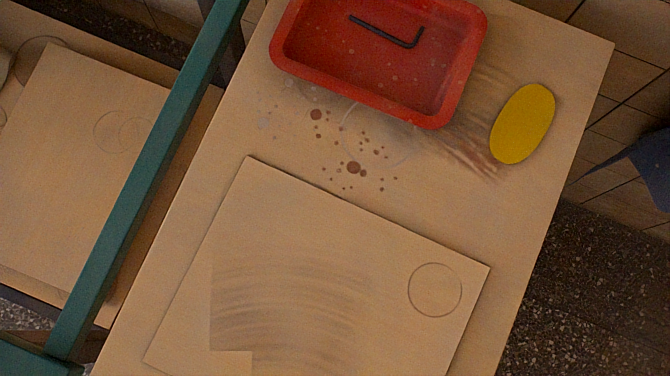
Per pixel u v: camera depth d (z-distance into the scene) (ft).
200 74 3.032
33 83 4.778
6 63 4.884
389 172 2.841
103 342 3.947
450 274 2.754
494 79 2.931
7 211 4.607
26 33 5.009
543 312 5.619
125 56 4.999
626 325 5.620
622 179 4.869
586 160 4.821
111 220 2.901
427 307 2.727
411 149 2.862
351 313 2.714
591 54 2.965
